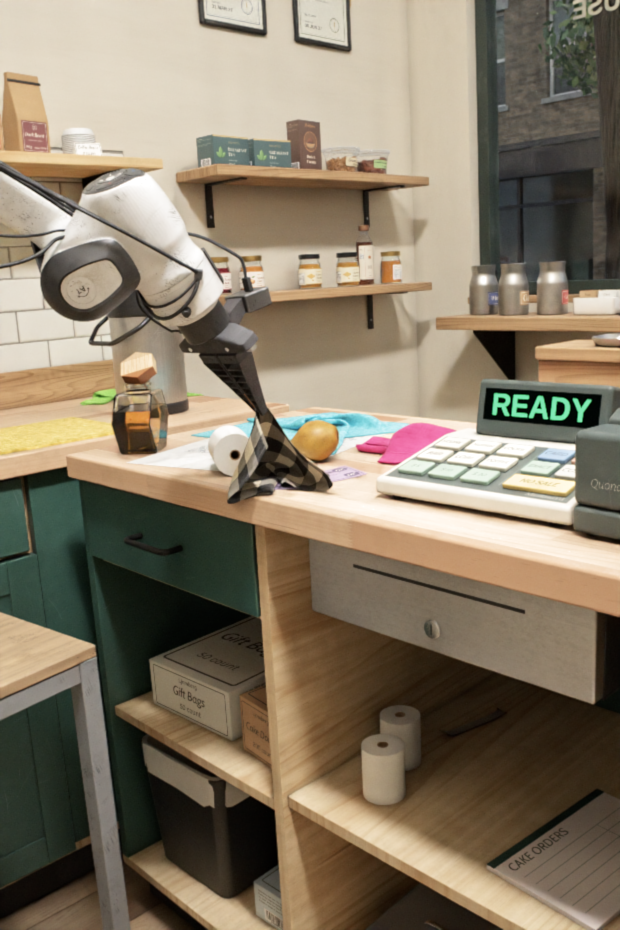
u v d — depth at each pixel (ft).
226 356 3.537
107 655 5.236
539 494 3.164
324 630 4.217
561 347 4.317
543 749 4.457
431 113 9.757
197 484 4.069
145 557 4.625
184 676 5.032
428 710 4.888
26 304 7.081
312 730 4.243
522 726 4.696
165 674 5.165
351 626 4.350
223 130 8.212
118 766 5.385
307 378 9.350
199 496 4.068
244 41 8.251
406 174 10.048
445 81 9.543
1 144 6.280
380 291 9.064
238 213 8.454
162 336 6.102
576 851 3.618
